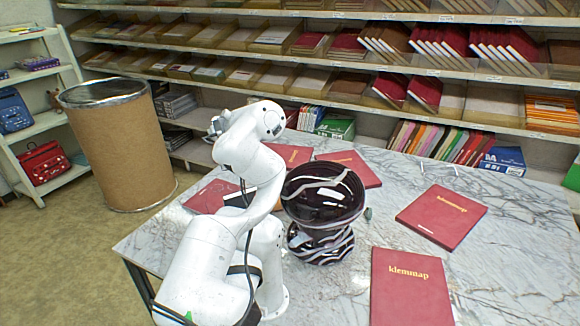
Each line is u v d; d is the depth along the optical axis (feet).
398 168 4.565
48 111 8.478
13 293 5.847
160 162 7.703
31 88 8.103
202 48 6.764
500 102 5.369
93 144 6.664
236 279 1.902
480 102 5.442
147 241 3.440
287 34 6.427
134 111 6.682
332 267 3.080
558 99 5.145
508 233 3.412
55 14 8.267
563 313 2.620
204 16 7.622
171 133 9.577
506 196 3.956
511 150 5.617
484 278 2.930
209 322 1.252
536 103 5.152
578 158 5.190
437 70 4.931
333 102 6.036
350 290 2.856
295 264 3.123
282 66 7.327
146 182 7.511
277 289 2.533
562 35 4.894
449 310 2.591
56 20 8.319
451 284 2.884
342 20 6.241
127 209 7.703
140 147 7.067
